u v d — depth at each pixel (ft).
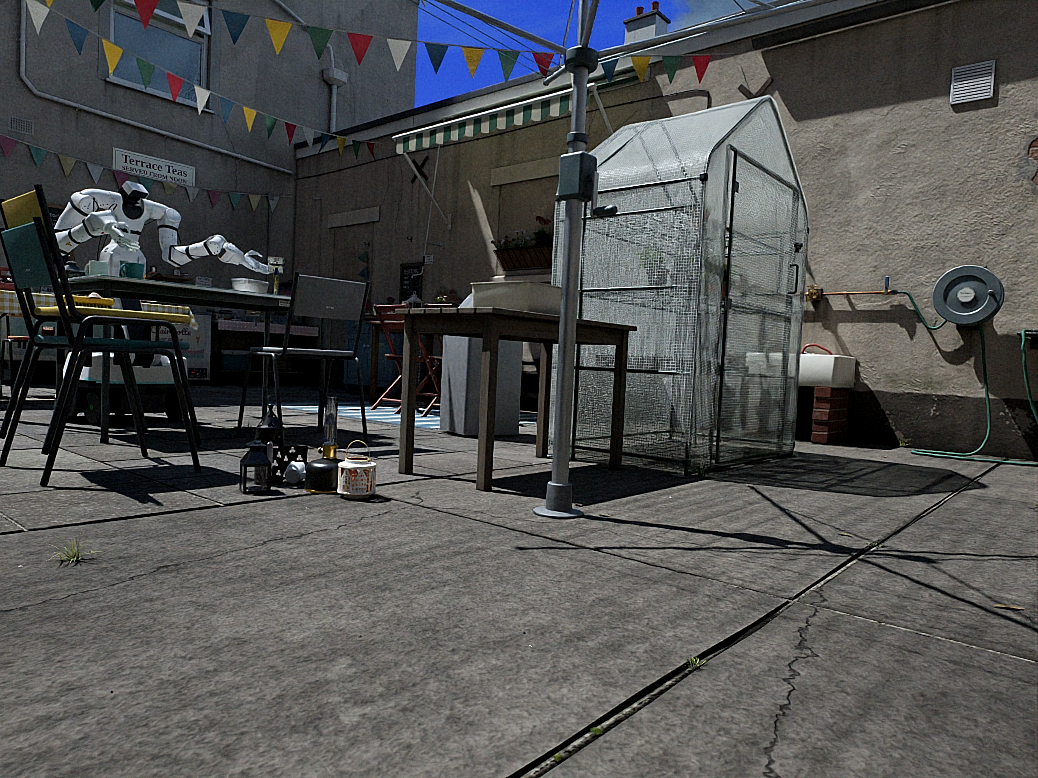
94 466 8.156
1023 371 13.898
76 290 10.711
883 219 15.524
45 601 3.887
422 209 25.370
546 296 8.931
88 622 3.623
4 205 7.513
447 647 3.522
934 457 13.550
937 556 5.858
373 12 33.195
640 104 19.501
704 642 3.754
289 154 30.376
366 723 2.766
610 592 4.503
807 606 4.432
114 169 25.093
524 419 17.610
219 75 27.835
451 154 24.384
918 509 7.938
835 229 16.179
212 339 28.332
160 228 13.336
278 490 7.273
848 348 16.008
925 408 15.010
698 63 17.402
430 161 25.082
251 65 28.810
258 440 7.137
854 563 5.631
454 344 13.327
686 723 2.884
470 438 12.910
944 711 3.099
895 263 15.373
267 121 20.886
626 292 10.912
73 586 4.153
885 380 15.513
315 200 29.747
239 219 28.858
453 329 8.111
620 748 2.668
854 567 5.404
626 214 10.070
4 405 14.926
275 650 3.402
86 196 12.102
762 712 3.007
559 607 4.177
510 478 8.705
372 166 27.232
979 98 14.321
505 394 13.325
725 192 9.787
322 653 3.388
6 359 21.370
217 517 5.989
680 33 6.654
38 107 23.316
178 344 7.794
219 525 5.733
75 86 24.088
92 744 2.535
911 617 4.303
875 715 3.034
